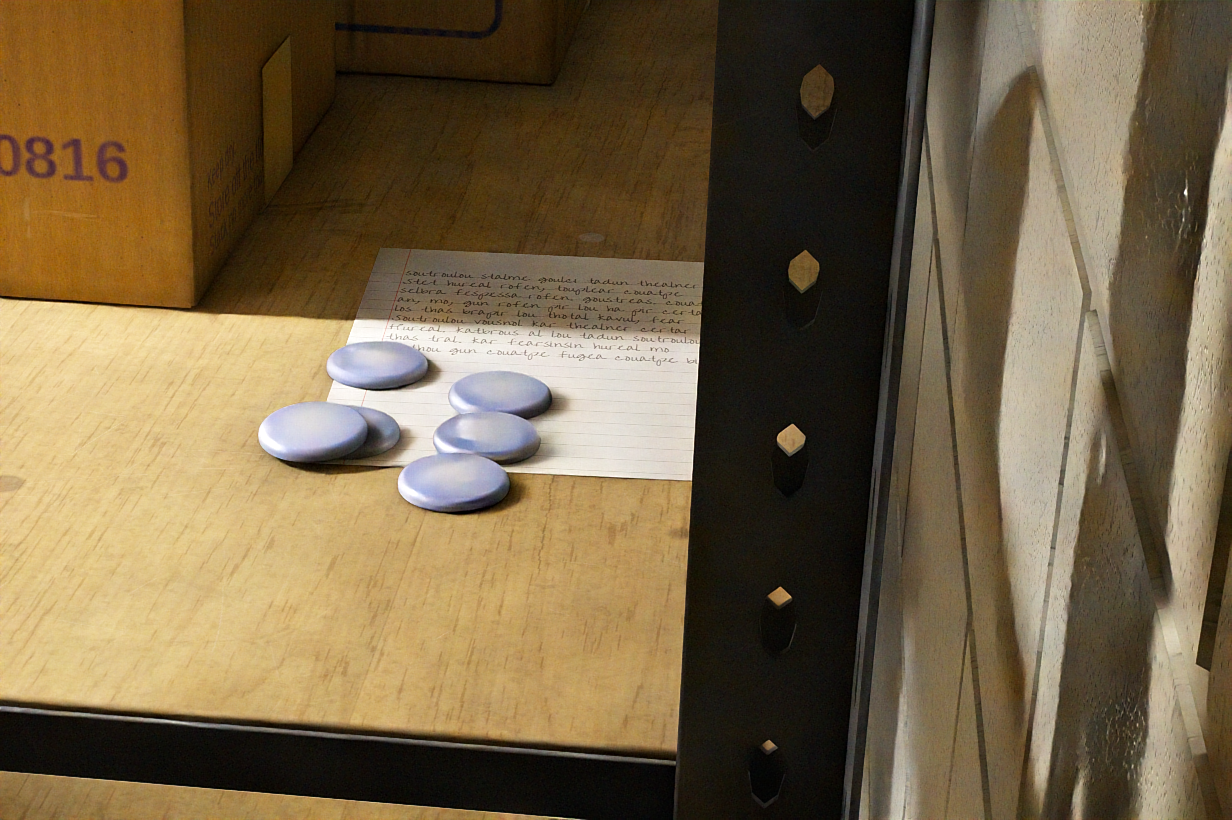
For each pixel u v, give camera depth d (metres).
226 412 0.717
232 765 0.564
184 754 0.564
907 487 1.288
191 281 0.784
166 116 0.761
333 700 0.569
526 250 0.853
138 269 0.784
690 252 0.858
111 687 0.571
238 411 0.718
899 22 0.452
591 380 0.749
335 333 0.776
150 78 0.756
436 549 0.642
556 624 0.607
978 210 0.930
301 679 0.578
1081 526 0.554
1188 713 0.406
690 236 0.873
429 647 0.594
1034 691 0.634
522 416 0.718
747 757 0.522
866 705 0.471
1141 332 0.482
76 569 0.624
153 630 0.596
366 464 0.687
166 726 0.562
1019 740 0.654
